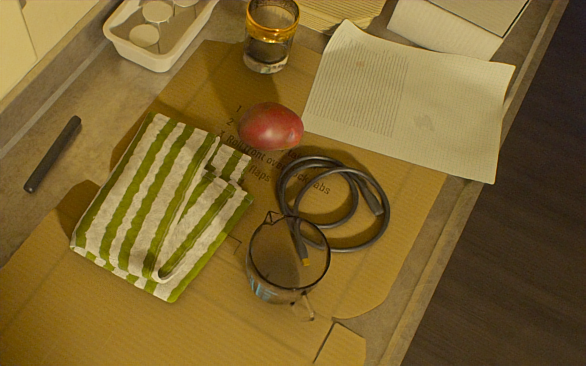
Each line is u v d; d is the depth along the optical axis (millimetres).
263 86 817
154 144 737
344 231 716
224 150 759
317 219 723
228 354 645
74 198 732
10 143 767
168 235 684
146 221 687
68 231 711
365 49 853
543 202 1771
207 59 838
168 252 681
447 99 813
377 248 706
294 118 719
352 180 742
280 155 765
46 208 728
